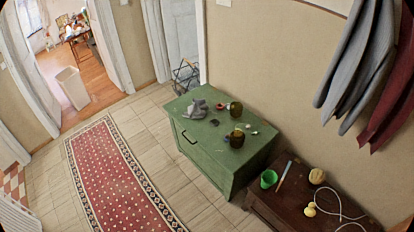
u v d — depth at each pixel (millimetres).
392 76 378
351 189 815
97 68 2871
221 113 1185
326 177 958
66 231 1064
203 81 1524
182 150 1537
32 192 1261
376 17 335
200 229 1174
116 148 1683
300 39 715
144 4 1629
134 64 2084
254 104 1202
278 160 1036
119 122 1936
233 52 1105
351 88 540
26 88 1265
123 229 1149
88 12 1734
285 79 902
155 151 1663
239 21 931
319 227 726
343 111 596
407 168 455
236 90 1277
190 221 1219
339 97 538
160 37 1973
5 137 1157
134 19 1752
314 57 706
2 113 1113
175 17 1906
